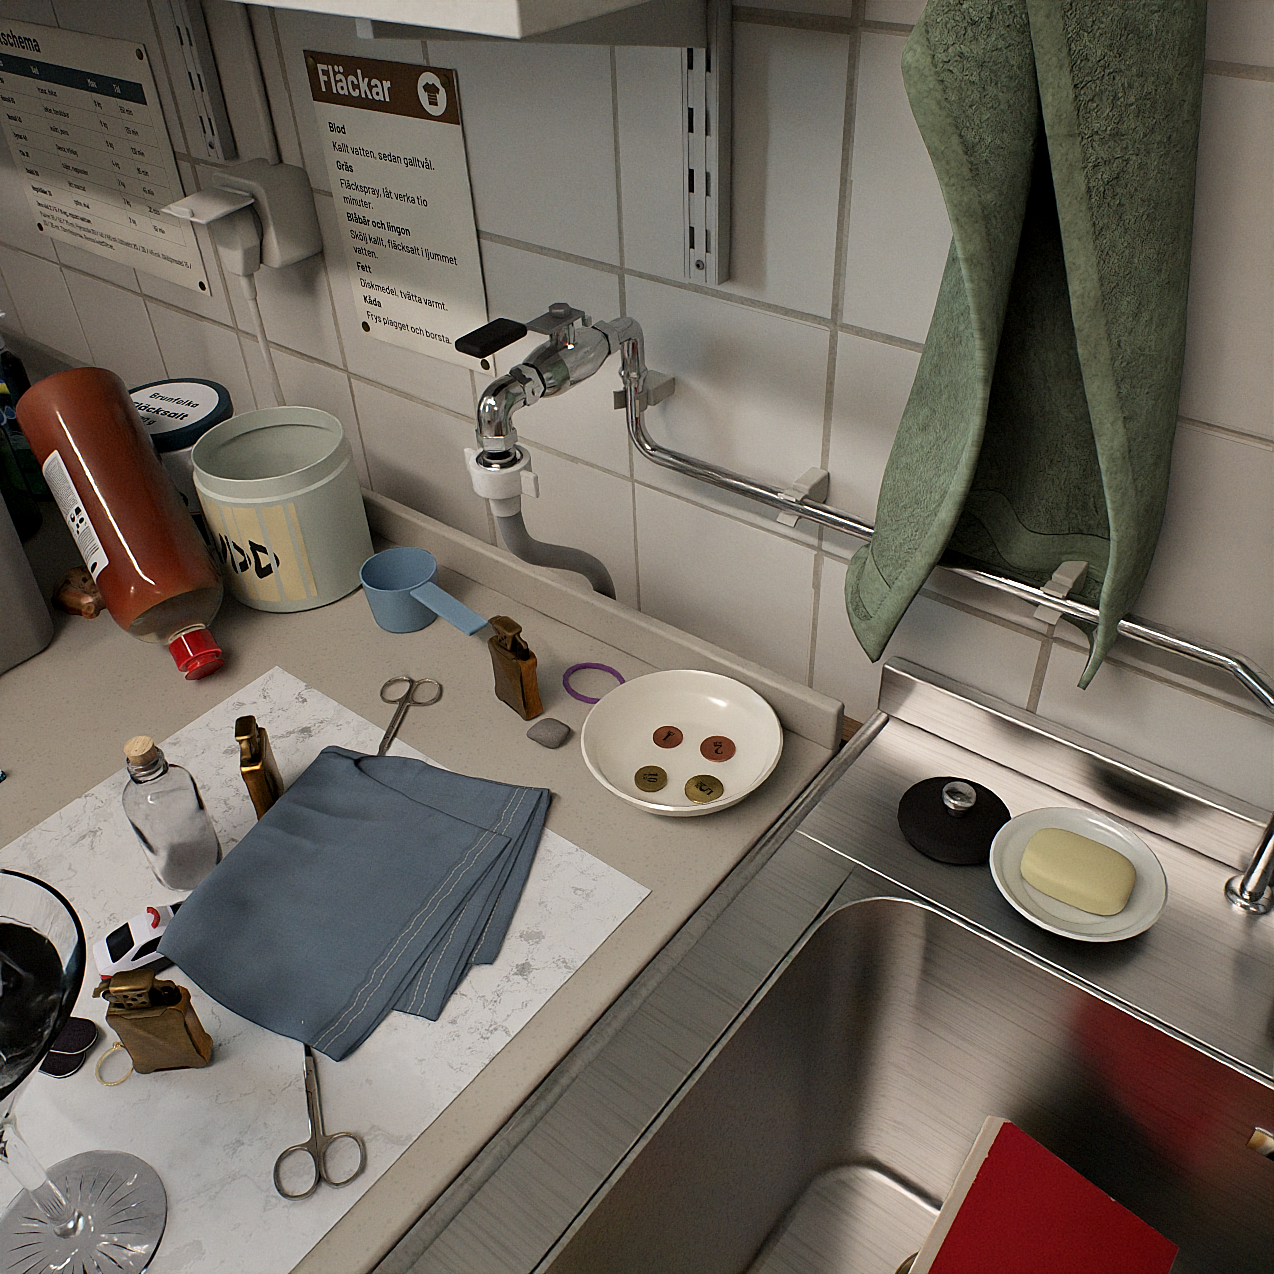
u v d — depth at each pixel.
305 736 0.762
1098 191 0.451
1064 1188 0.609
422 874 0.657
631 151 0.670
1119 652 0.639
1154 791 0.653
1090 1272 0.595
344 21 0.760
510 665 0.744
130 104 0.961
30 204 1.167
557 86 0.679
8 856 0.691
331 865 0.665
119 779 0.738
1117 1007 0.584
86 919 0.652
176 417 0.892
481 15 0.370
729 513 0.774
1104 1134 0.635
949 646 0.715
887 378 0.641
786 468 0.722
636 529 0.844
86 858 0.687
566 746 0.747
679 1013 0.591
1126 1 0.414
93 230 1.112
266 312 1.001
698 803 0.696
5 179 1.179
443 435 0.932
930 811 0.680
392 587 0.872
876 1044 0.718
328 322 0.950
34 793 0.733
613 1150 0.536
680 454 0.732
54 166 1.096
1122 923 0.611
